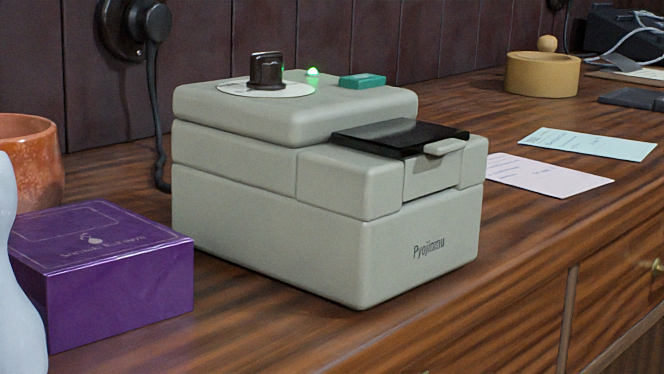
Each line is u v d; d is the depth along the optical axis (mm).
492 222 718
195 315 531
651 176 873
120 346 489
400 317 540
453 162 570
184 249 521
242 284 578
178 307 527
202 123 591
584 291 835
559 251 699
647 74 1442
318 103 565
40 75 814
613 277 891
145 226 541
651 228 955
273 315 535
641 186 838
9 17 778
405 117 617
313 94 592
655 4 1778
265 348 494
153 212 705
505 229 703
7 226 420
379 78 629
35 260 482
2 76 784
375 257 527
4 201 413
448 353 642
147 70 873
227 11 981
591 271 838
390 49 1238
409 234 549
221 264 608
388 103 600
